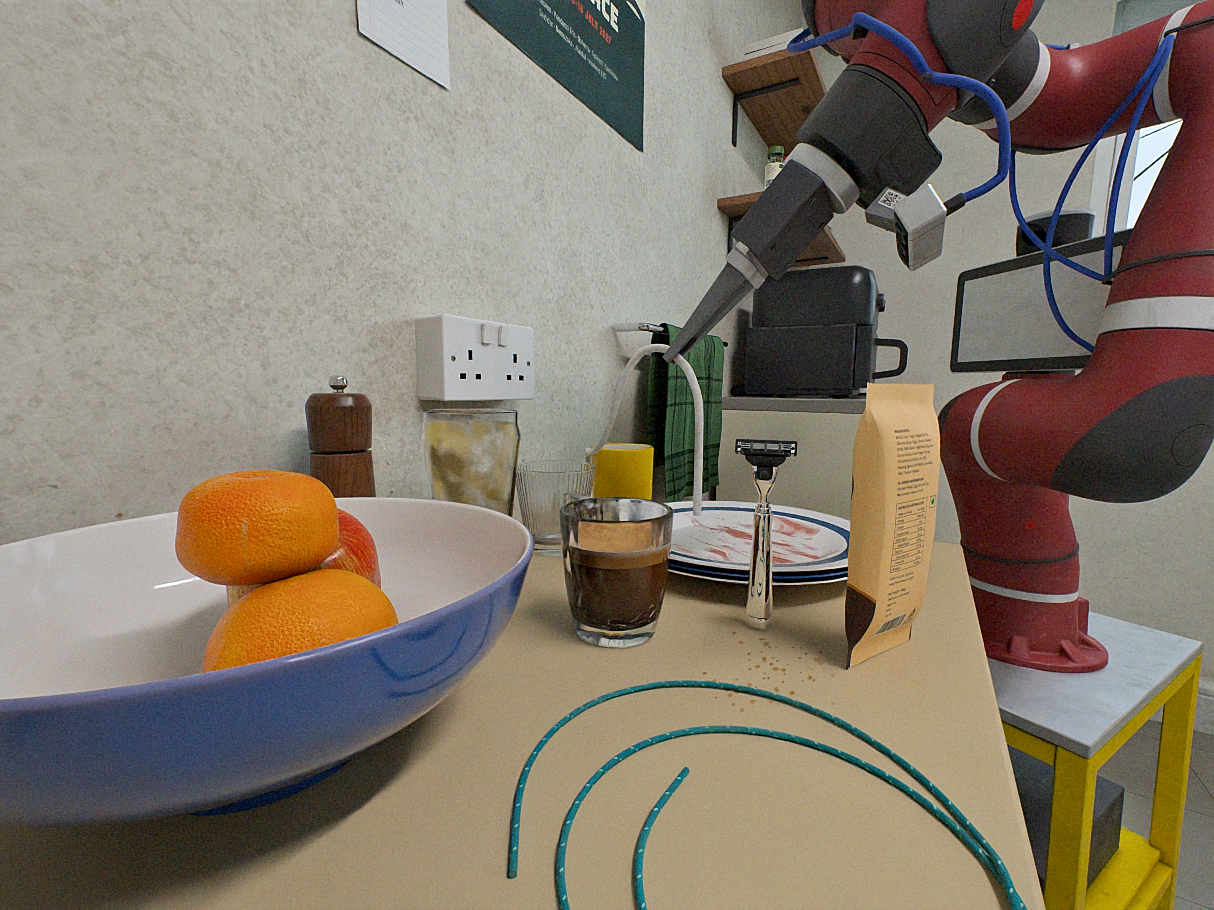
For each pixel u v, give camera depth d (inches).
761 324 53.70
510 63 25.84
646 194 38.53
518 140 26.64
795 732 11.09
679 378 38.71
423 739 10.75
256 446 17.13
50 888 7.73
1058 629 30.23
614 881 7.75
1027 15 15.36
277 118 17.10
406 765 10.03
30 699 5.46
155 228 14.66
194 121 15.28
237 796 6.93
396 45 20.44
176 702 5.79
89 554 11.61
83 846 8.39
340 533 11.81
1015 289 31.43
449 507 14.37
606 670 13.37
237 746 6.28
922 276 69.55
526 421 28.56
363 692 6.96
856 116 16.21
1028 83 23.98
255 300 16.84
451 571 13.70
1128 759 56.05
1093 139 24.88
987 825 8.88
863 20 16.22
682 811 9.01
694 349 40.85
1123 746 58.03
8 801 5.86
